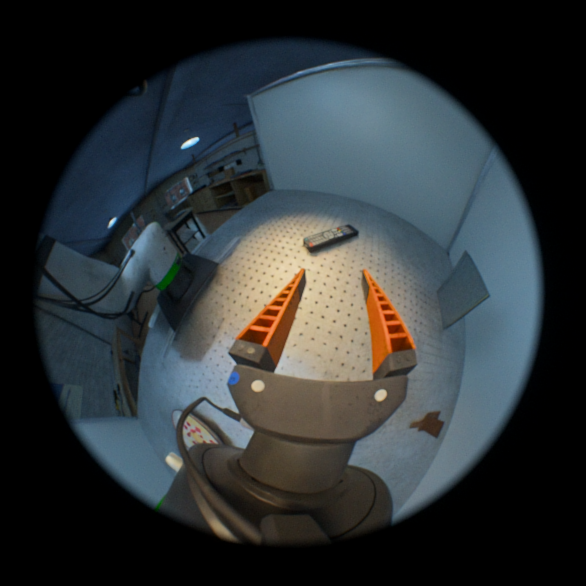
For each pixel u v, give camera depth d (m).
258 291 0.335
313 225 0.448
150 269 0.209
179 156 0.990
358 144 0.231
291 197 0.621
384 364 0.057
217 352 0.267
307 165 0.505
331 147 0.330
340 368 0.222
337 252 0.367
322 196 0.598
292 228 0.451
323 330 0.267
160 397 0.166
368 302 0.122
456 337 0.119
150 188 1.433
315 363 0.236
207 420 0.162
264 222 0.501
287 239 0.421
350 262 0.344
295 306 0.137
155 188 1.884
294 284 0.140
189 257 0.435
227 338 0.283
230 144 1.372
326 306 0.297
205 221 2.882
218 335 0.289
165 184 2.290
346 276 0.323
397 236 0.387
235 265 0.395
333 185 0.563
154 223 0.181
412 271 0.299
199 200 2.815
